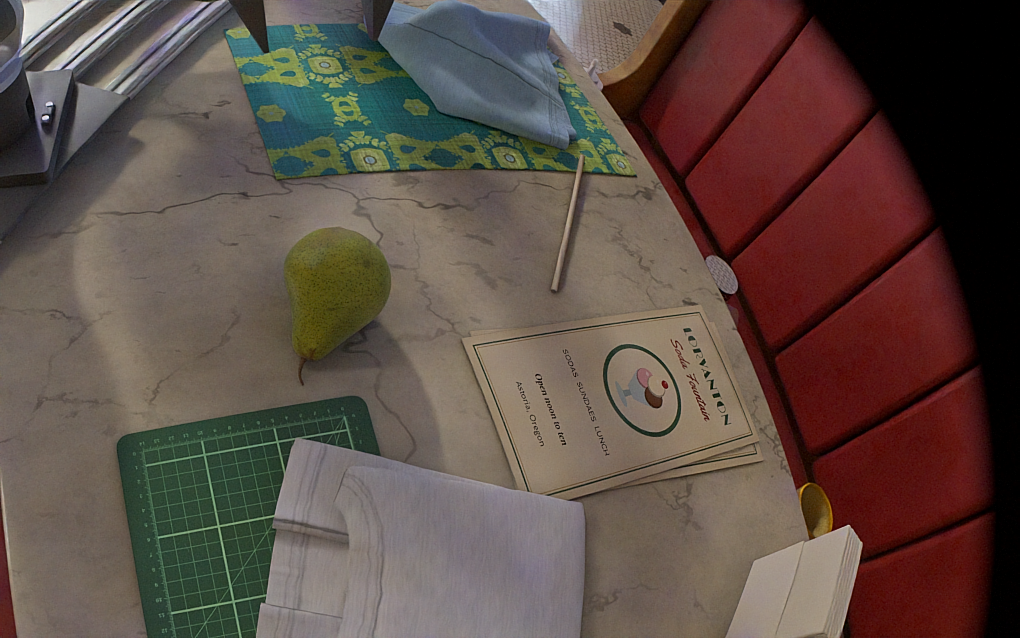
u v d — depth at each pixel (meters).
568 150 0.568
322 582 0.446
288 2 0.623
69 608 0.447
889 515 0.610
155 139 0.555
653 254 0.538
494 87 0.559
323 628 0.434
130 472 0.468
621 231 0.543
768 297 0.790
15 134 0.497
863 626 0.670
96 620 0.445
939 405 0.488
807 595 0.356
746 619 0.423
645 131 1.022
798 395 0.772
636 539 0.464
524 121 0.553
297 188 0.540
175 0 0.622
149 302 0.507
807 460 0.855
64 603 0.447
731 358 0.511
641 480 0.475
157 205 0.533
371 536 0.444
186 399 0.486
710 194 0.848
